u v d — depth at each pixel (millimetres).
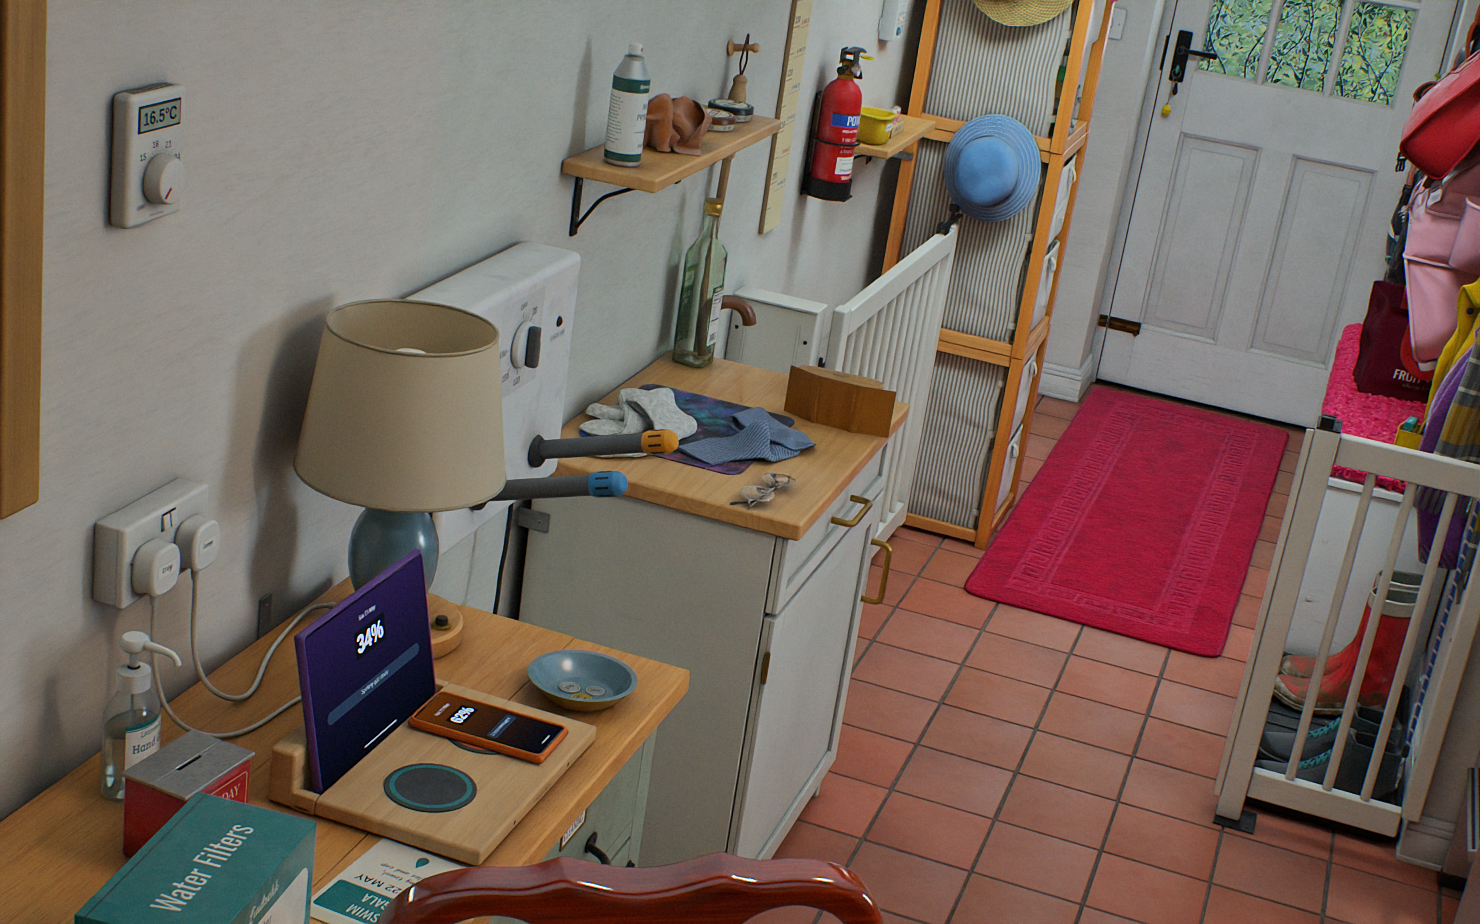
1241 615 4792
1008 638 4491
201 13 1923
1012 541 5004
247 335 2152
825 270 4495
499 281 2587
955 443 4916
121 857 1865
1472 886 3366
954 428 4904
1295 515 3639
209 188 2011
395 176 2391
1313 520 3631
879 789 3787
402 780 2016
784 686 3168
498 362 2238
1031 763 3964
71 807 1930
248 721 2125
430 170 2476
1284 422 6213
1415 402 4879
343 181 2272
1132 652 4513
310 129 2173
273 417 2250
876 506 3485
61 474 1889
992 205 4624
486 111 2589
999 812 3773
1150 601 4782
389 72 2313
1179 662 4498
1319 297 6054
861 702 4105
